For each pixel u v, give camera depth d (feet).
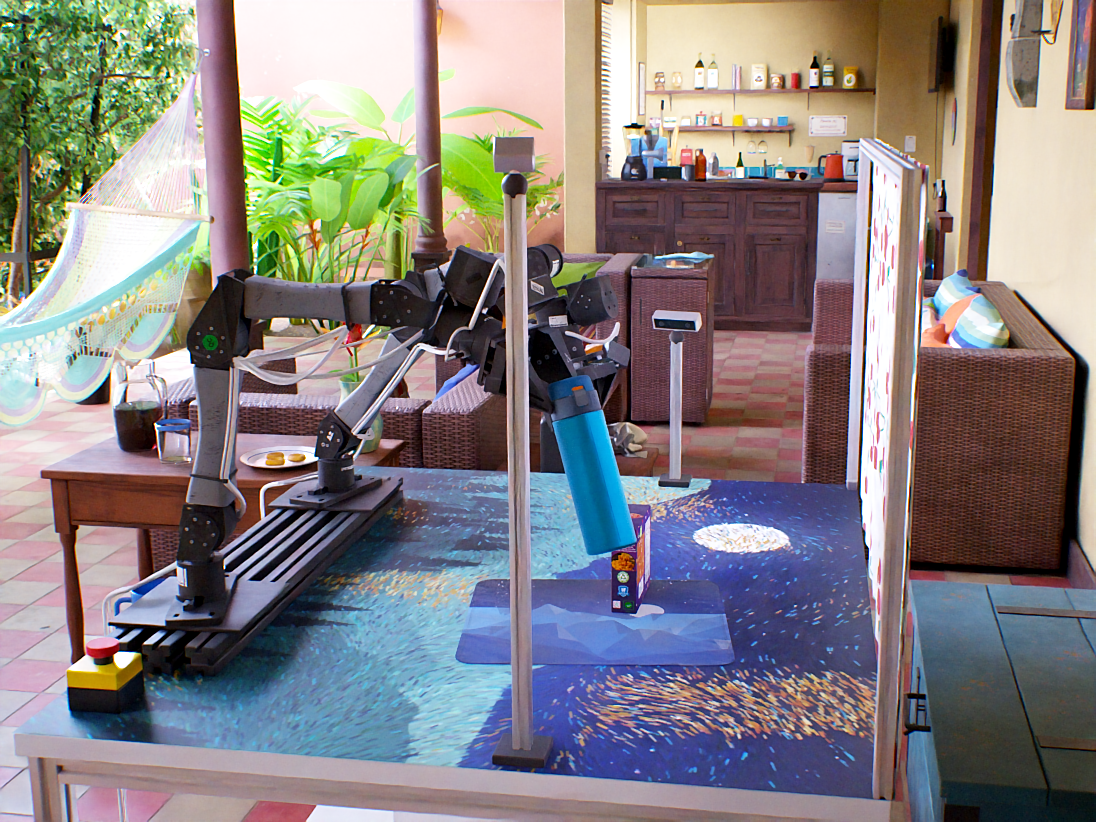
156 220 20.964
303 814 9.895
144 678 5.938
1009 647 8.479
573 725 5.454
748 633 6.388
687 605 6.743
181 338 29.918
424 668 6.020
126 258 20.717
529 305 5.675
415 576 7.202
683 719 5.499
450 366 21.978
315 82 35.411
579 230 31.120
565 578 7.152
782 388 24.602
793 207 30.064
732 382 25.169
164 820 9.827
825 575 7.166
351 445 8.077
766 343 29.250
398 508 8.426
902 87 34.489
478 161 36.153
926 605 9.199
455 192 39.034
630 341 21.894
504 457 12.443
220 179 23.125
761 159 37.538
